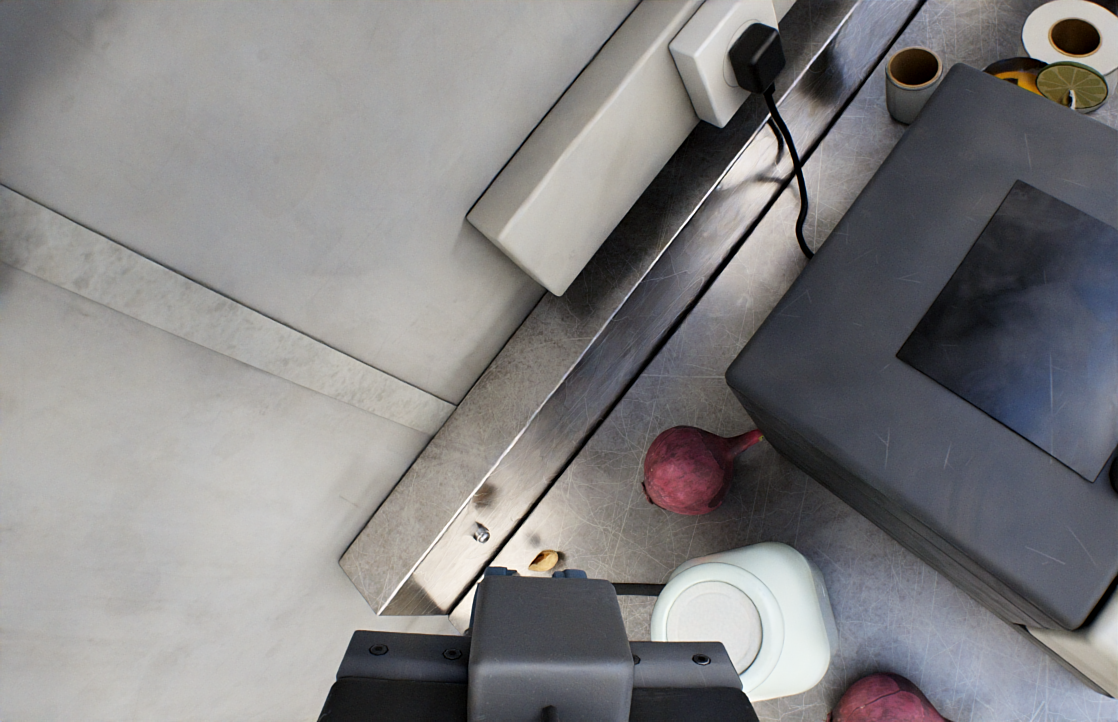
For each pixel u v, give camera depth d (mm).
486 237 490
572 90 457
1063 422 287
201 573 471
